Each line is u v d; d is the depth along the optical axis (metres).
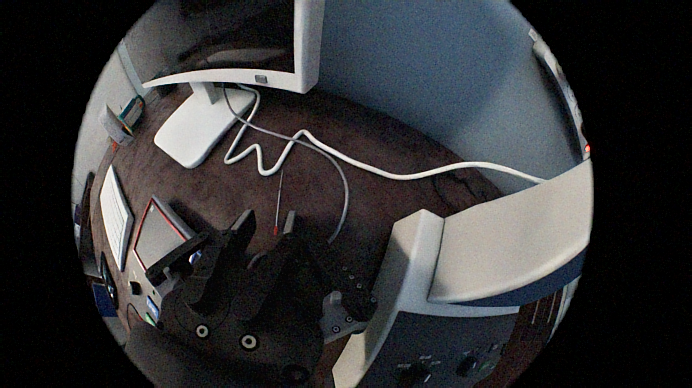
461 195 0.207
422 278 0.097
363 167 0.192
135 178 0.146
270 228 0.159
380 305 0.107
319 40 0.070
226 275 0.061
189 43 0.055
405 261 0.109
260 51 0.070
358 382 0.060
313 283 0.143
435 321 0.082
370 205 0.182
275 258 0.072
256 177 0.179
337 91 0.254
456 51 0.103
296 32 0.055
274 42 0.063
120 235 0.086
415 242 0.109
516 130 0.124
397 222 0.160
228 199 0.164
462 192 0.209
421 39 0.116
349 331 0.053
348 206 0.178
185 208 0.151
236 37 0.059
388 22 0.113
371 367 0.066
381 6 0.094
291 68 0.079
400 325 0.081
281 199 0.173
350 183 0.190
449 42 0.098
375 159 0.208
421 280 0.096
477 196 0.206
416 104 0.212
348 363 0.086
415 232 0.115
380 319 0.095
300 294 0.137
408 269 0.101
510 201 0.051
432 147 0.236
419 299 0.091
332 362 0.108
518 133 0.124
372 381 0.059
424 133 0.253
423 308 0.088
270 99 0.236
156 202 0.114
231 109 0.199
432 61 0.137
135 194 0.136
